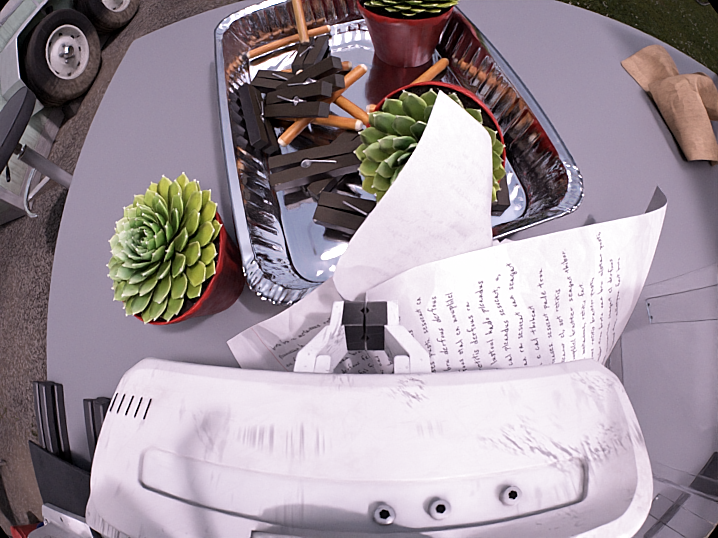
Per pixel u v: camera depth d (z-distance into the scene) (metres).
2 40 0.584
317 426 0.090
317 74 0.224
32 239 1.144
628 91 0.264
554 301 0.143
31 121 1.072
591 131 0.253
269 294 0.185
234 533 0.062
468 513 0.067
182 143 0.281
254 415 0.093
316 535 0.063
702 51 1.191
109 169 0.286
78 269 0.261
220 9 0.342
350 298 0.169
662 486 0.164
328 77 0.219
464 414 0.090
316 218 0.223
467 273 0.153
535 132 0.211
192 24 0.340
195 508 0.067
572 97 0.264
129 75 0.327
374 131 0.179
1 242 1.190
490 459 0.077
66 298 0.255
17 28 0.656
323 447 0.085
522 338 0.147
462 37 0.242
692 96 0.194
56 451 0.194
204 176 0.268
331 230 0.246
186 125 0.286
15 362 0.993
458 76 0.272
